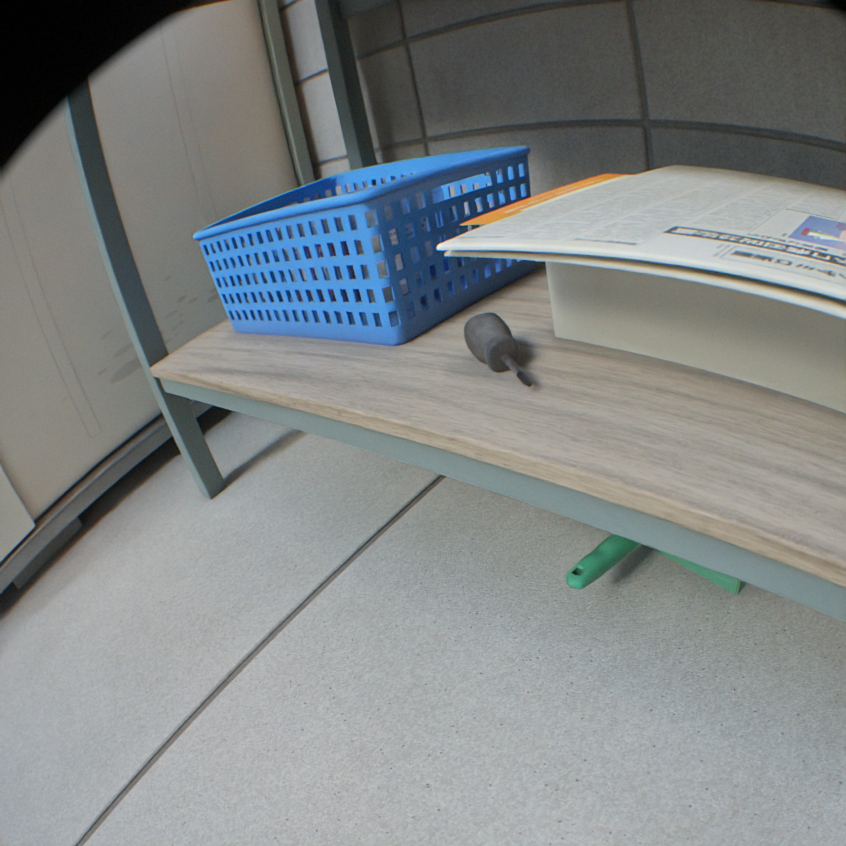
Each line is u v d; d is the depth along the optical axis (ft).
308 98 2.600
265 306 1.849
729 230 0.933
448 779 1.510
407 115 2.426
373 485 2.495
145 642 2.031
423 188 1.402
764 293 0.775
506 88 2.058
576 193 1.347
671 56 1.566
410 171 1.982
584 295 1.364
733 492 0.977
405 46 2.078
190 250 2.673
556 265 1.349
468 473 1.312
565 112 2.025
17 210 1.618
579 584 1.686
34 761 1.649
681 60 1.559
